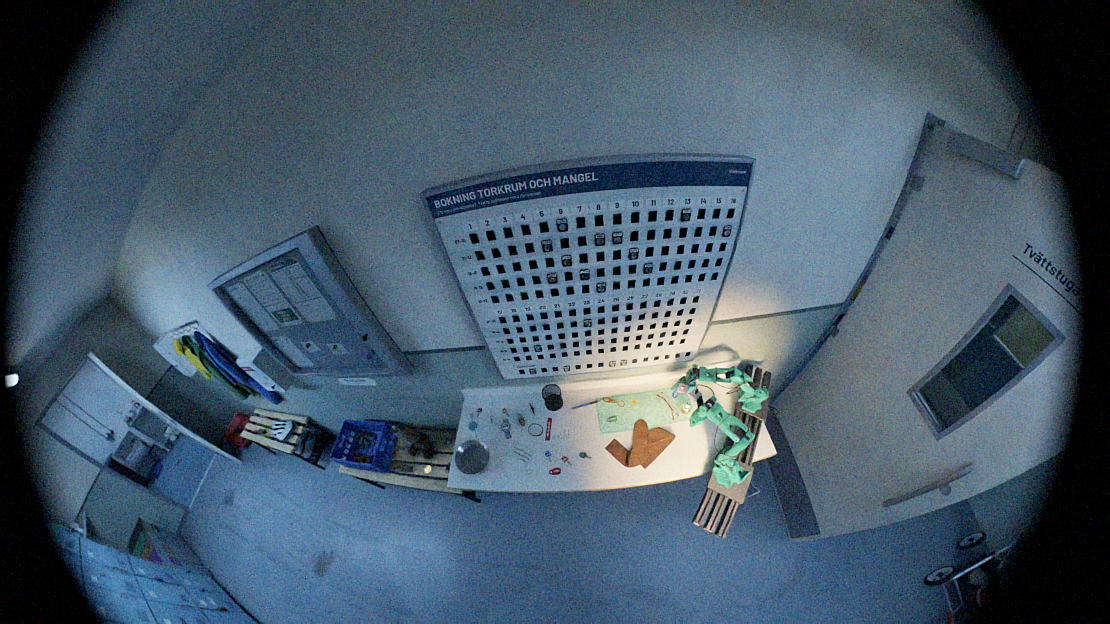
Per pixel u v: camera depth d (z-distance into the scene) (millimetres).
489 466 926
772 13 232
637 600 950
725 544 1056
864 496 541
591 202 547
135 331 1019
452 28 322
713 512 633
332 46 300
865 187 440
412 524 1427
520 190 530
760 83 348
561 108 444
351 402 1393
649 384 1089
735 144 457
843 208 505
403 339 943
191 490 1352
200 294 761
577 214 568
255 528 1233
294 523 1344
